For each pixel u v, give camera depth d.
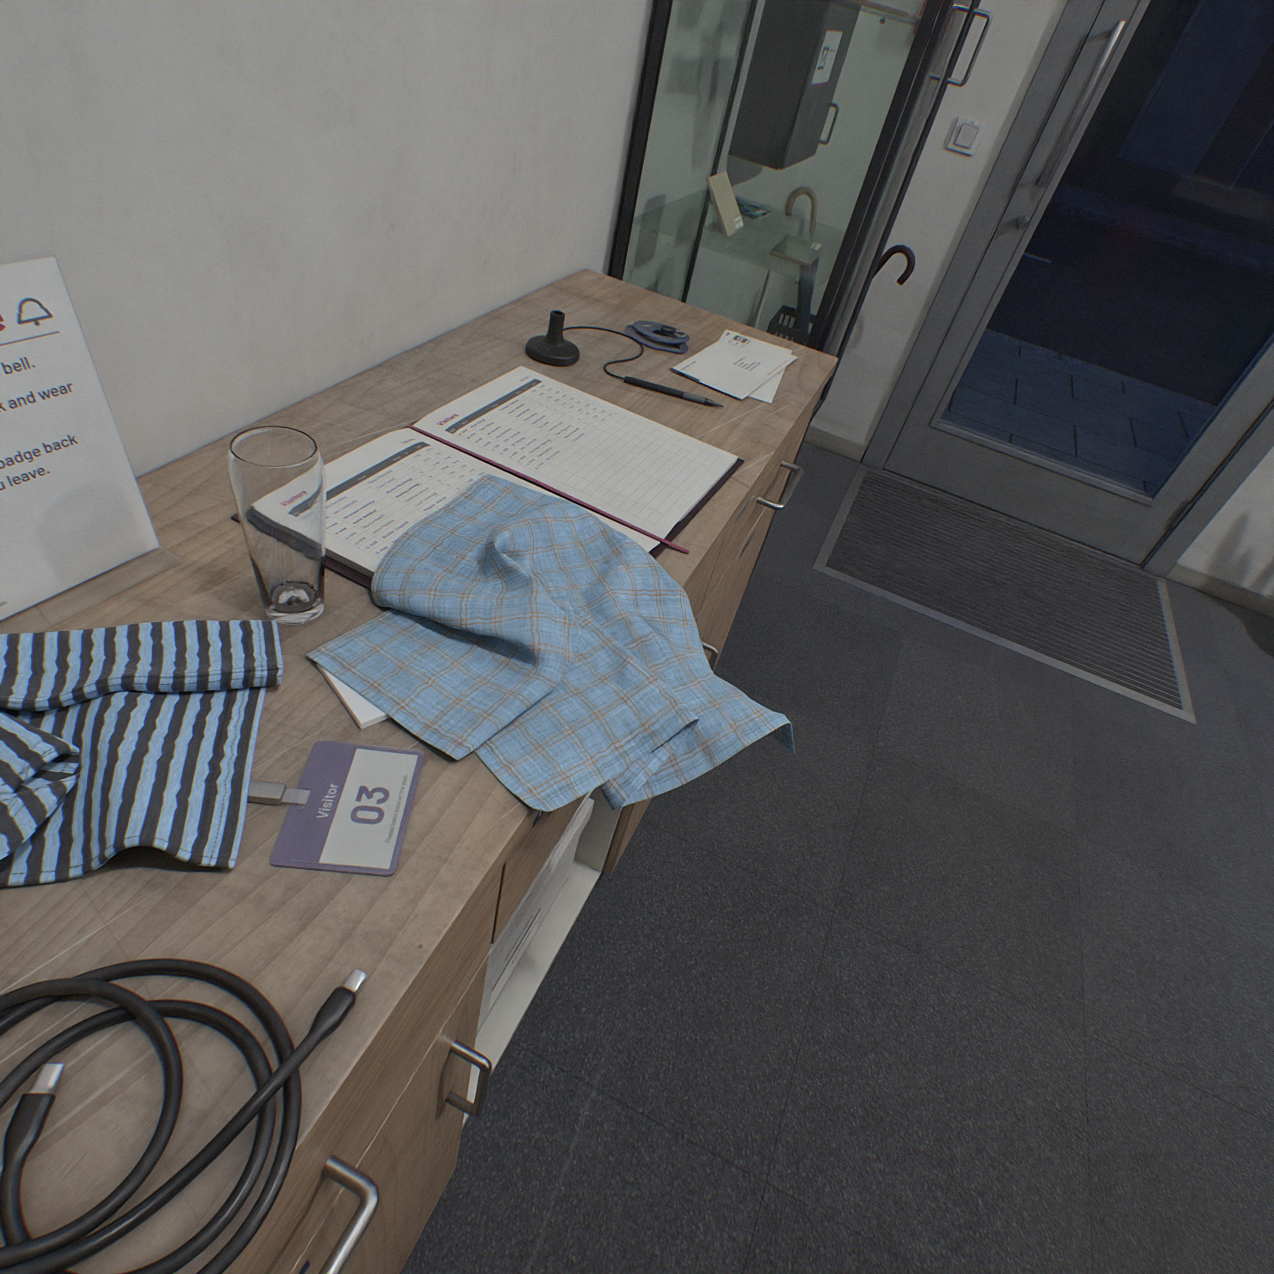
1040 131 2.291
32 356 0.481
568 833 1.167
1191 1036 1.498
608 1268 1.058
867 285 1.629
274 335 0.761
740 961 1.425
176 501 0.653
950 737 1.988
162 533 0.620
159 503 0.646
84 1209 0.316
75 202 0.543
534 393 0.911
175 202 0.611
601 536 0.699
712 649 1.063
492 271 1.076
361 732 0.518
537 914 1.206
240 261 0.689
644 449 0.865
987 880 1.676
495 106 0.932
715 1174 1.166
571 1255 1.060
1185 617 2.680
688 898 1.498
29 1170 0.321
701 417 0.976
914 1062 1.352
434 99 0.831
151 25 0.541
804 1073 1.301
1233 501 2.647
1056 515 2.898
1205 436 2.567
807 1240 1.128
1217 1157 1.337
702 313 1.260
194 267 0.650
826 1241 1.132
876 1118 1.272
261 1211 0.322
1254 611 2.812
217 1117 0.347
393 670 0.553
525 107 0.989
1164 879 1.780
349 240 0.801
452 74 0.840
